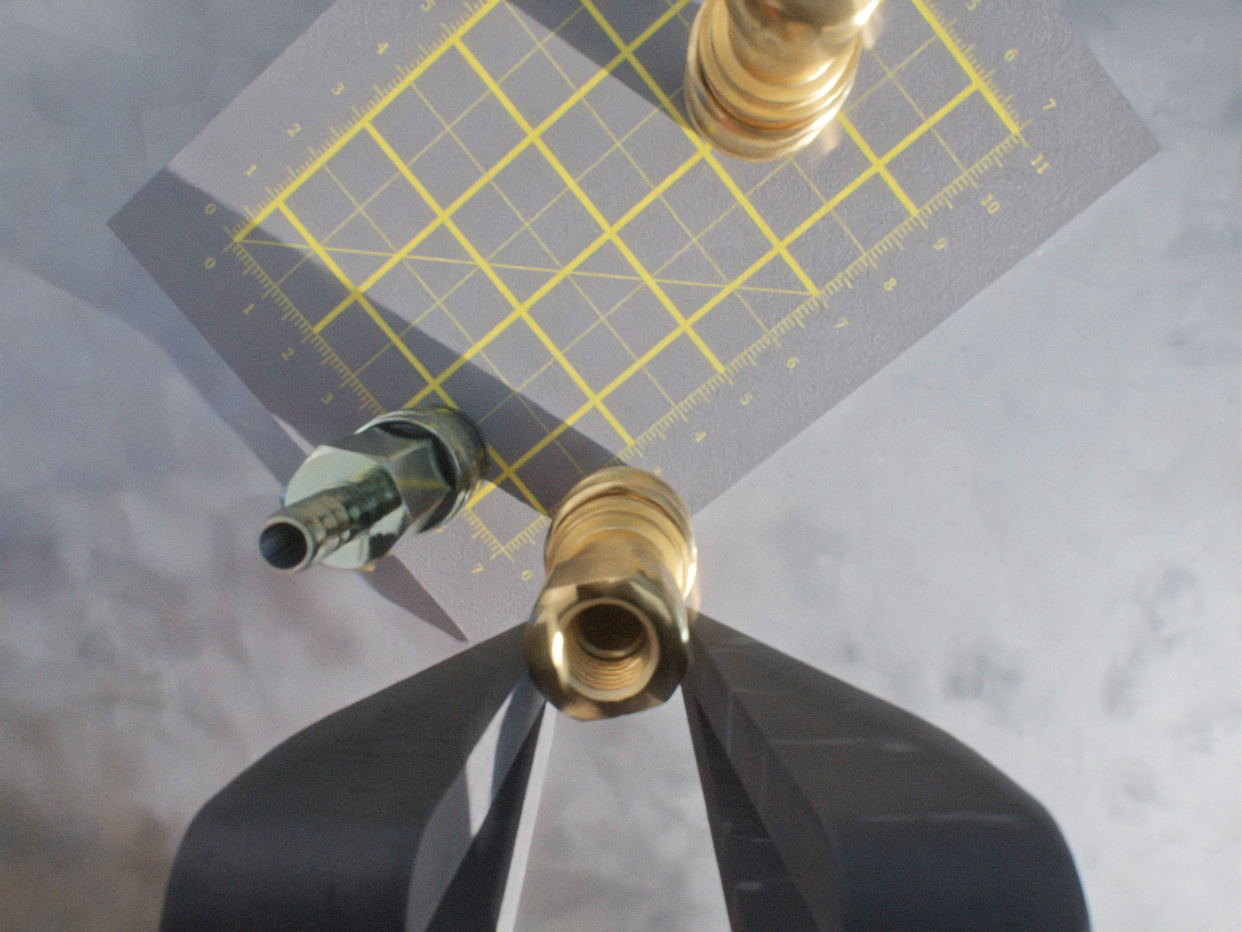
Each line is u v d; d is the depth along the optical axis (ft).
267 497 0.642
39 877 0.699
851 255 0.582
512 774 0.379
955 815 0.227
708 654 0.372
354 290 0.603
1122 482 0.608
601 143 0.579
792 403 0.599
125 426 0.640
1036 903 0.213
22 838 0.695
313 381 0.614
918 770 0.253
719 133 0.490
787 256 0.584
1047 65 0.558
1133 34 0.565
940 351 0.601
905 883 0.214
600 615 0.453
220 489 0.643
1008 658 0.632
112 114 0.606
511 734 0.331
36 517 0.654
